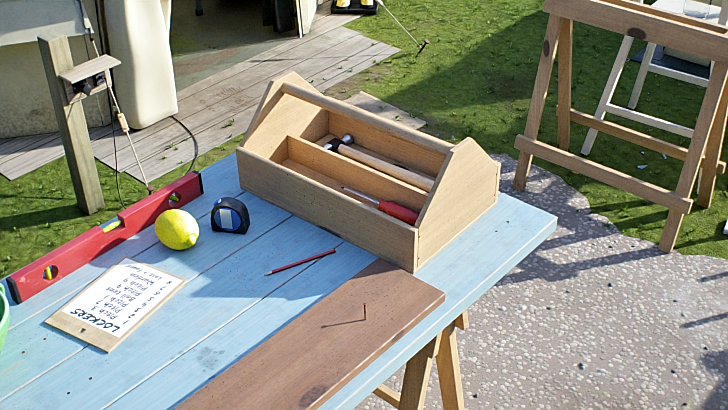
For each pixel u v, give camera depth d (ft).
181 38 13.964
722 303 8.522
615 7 8.777
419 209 5.508
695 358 7.904
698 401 7.472
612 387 7.632
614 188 10.238
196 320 4.821
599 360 7.911
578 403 7.487
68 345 4.665
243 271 5.173
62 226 9.762
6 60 10.740
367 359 4.473
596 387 7.637
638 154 10.863
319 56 13.325
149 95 11.363
